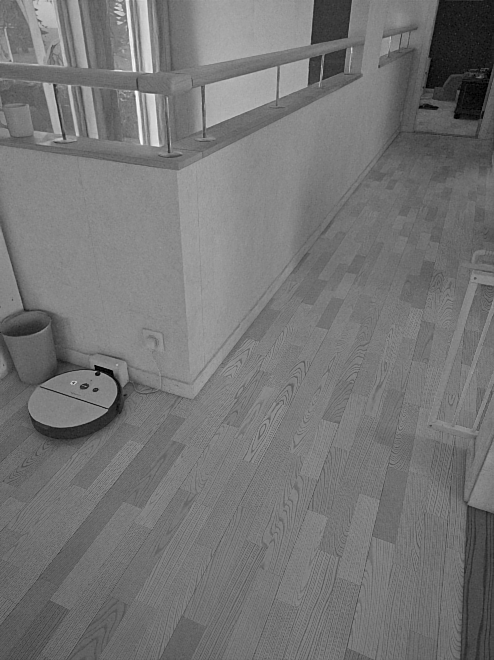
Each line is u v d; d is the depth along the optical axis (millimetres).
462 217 3642
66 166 1589
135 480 1584
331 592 1291
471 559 1371
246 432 1769
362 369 2089
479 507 1510
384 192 4114
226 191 1793
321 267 2907
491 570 1345
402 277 2813
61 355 2092
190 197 1552
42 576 1316
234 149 1776
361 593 1290
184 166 1443
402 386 1999
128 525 1447
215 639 1192
